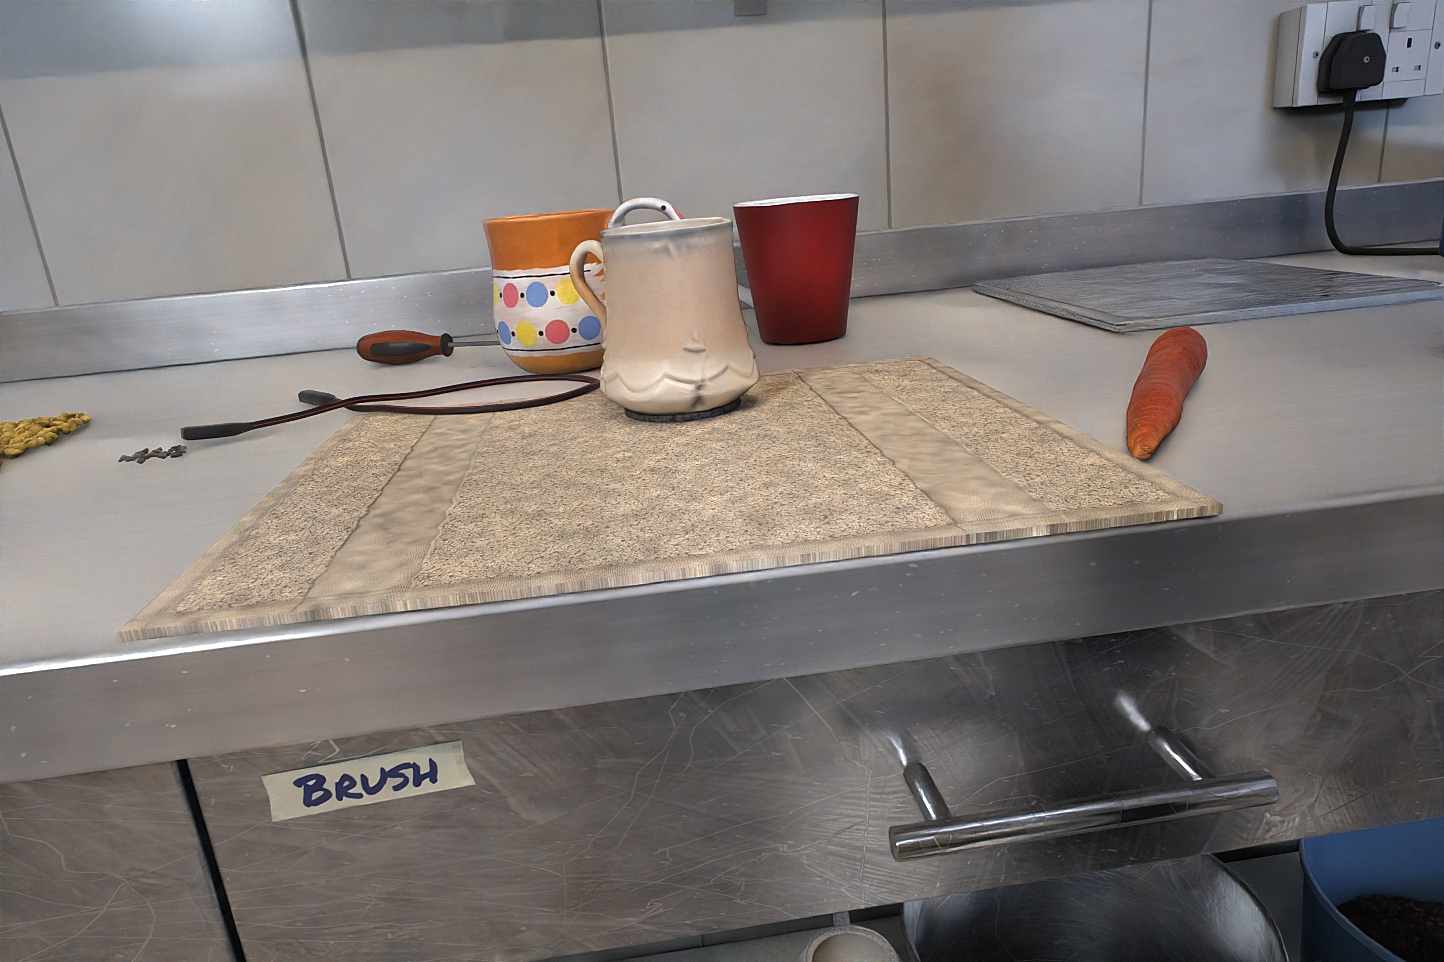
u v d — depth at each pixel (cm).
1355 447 36.8
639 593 29.8
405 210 83.9
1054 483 34.6
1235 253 92.0
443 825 34.9
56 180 79.9
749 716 35.1
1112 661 36.3
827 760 36.1
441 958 36.6
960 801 37.4
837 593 30.6
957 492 34.6
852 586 30.6
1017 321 70.0
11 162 79.1
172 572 34.4
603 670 30.4
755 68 84.0
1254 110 90.4
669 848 36.4
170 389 72.0
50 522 41.6
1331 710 38.3
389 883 35.3
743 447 42.6
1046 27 85.9
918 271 88.8
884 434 42.7
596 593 29.7
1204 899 79.1
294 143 81.3
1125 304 68.4
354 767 33.7
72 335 81.5
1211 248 91.6
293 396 65.2
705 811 36.1
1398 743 39.2
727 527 33.1
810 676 34.9
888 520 32.4
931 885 38.4
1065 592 31.6
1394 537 32.5
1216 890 77.8
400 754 33.8
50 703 28.5
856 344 66.5
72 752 29.0
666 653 30.5
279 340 83.7
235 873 34.4
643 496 37.1
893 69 85.4
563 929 36.9
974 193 89.5
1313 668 37.6
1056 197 90.6
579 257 50.8
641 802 35.6
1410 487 32.5
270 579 31.9
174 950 35.1
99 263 82.2
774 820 36.6
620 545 32.3
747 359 48.5
